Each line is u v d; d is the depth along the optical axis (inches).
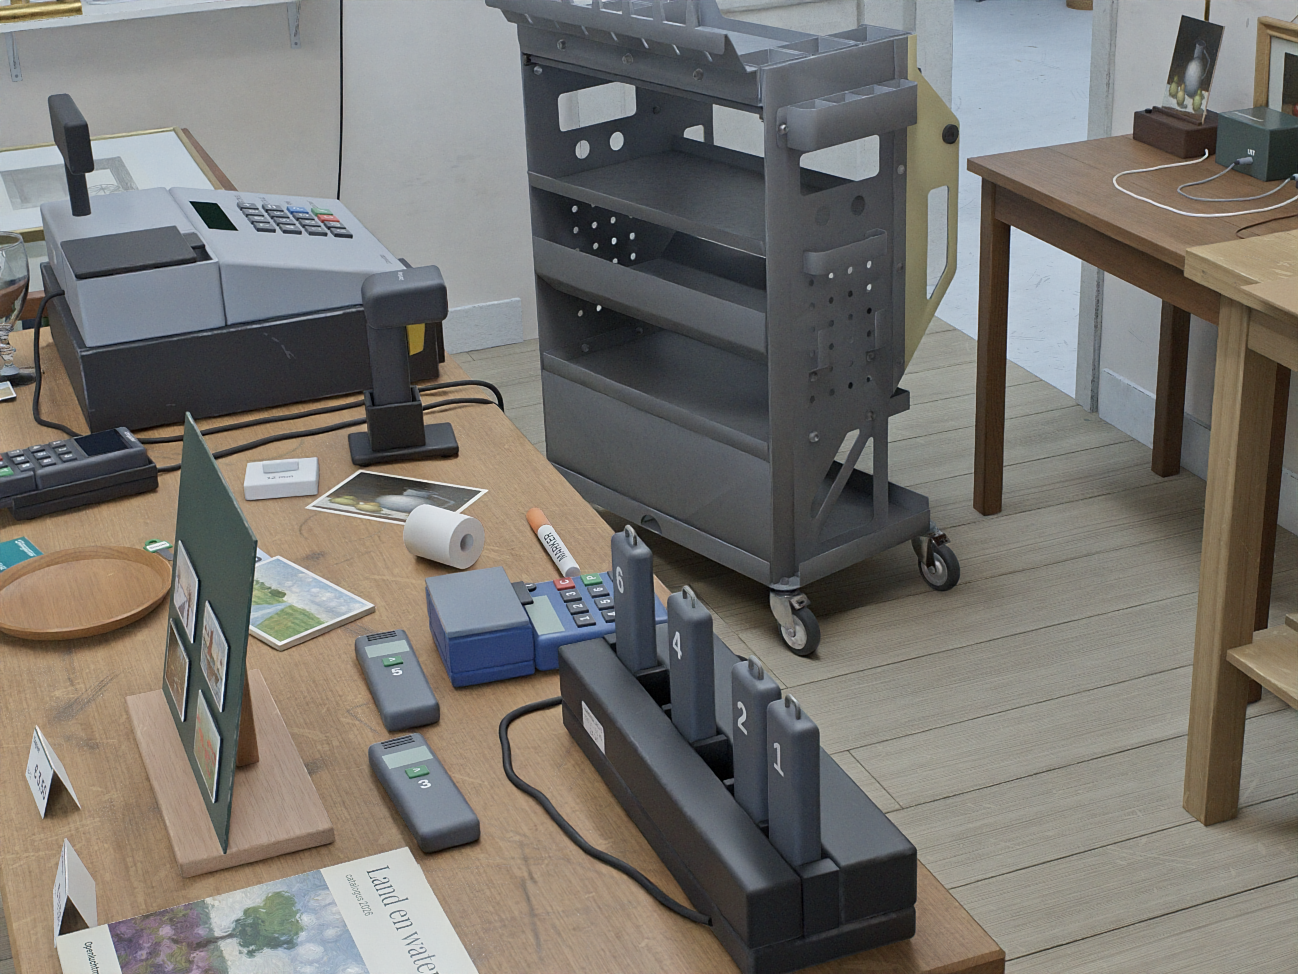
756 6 193.78
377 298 80.63
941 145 139.98
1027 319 204.10
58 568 74.78
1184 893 115.61
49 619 71.43
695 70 132.20
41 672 68.40
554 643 66.42
